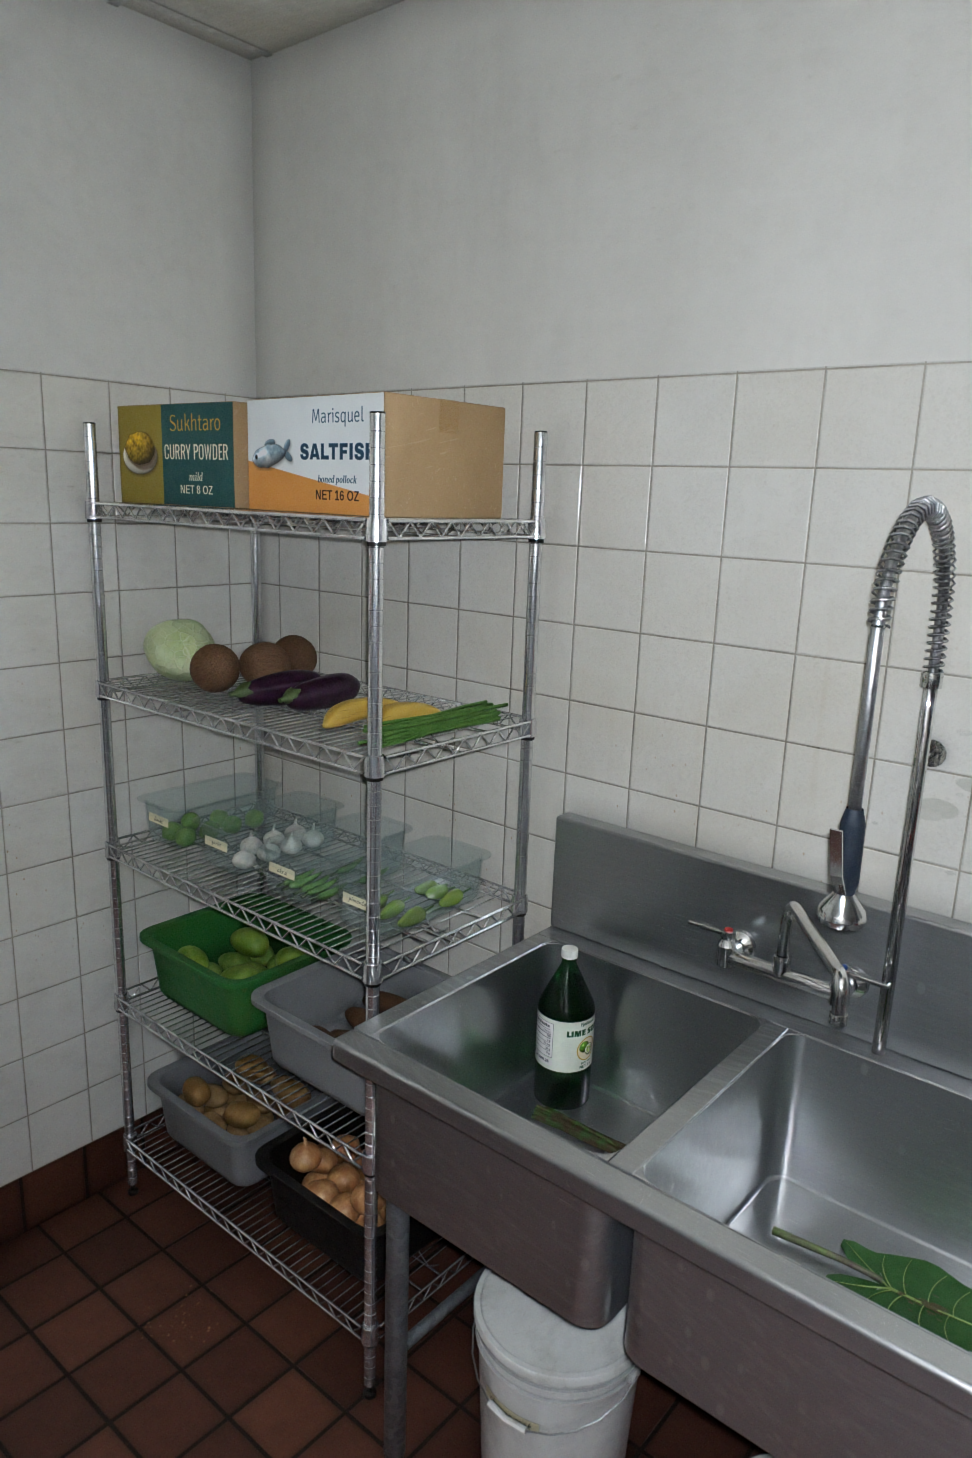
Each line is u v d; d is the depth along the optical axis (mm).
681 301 1692
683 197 1660
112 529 2222
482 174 1914
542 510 1876
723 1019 1753
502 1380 1658
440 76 1941
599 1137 1781
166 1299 2184
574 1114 1879
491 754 2135
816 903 1654
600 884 1939
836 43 1469
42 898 2249
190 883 2068
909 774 1571
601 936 1957
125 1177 2562
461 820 2224
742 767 1757
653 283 1720
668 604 1801
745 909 1742
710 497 1715
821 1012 1679
